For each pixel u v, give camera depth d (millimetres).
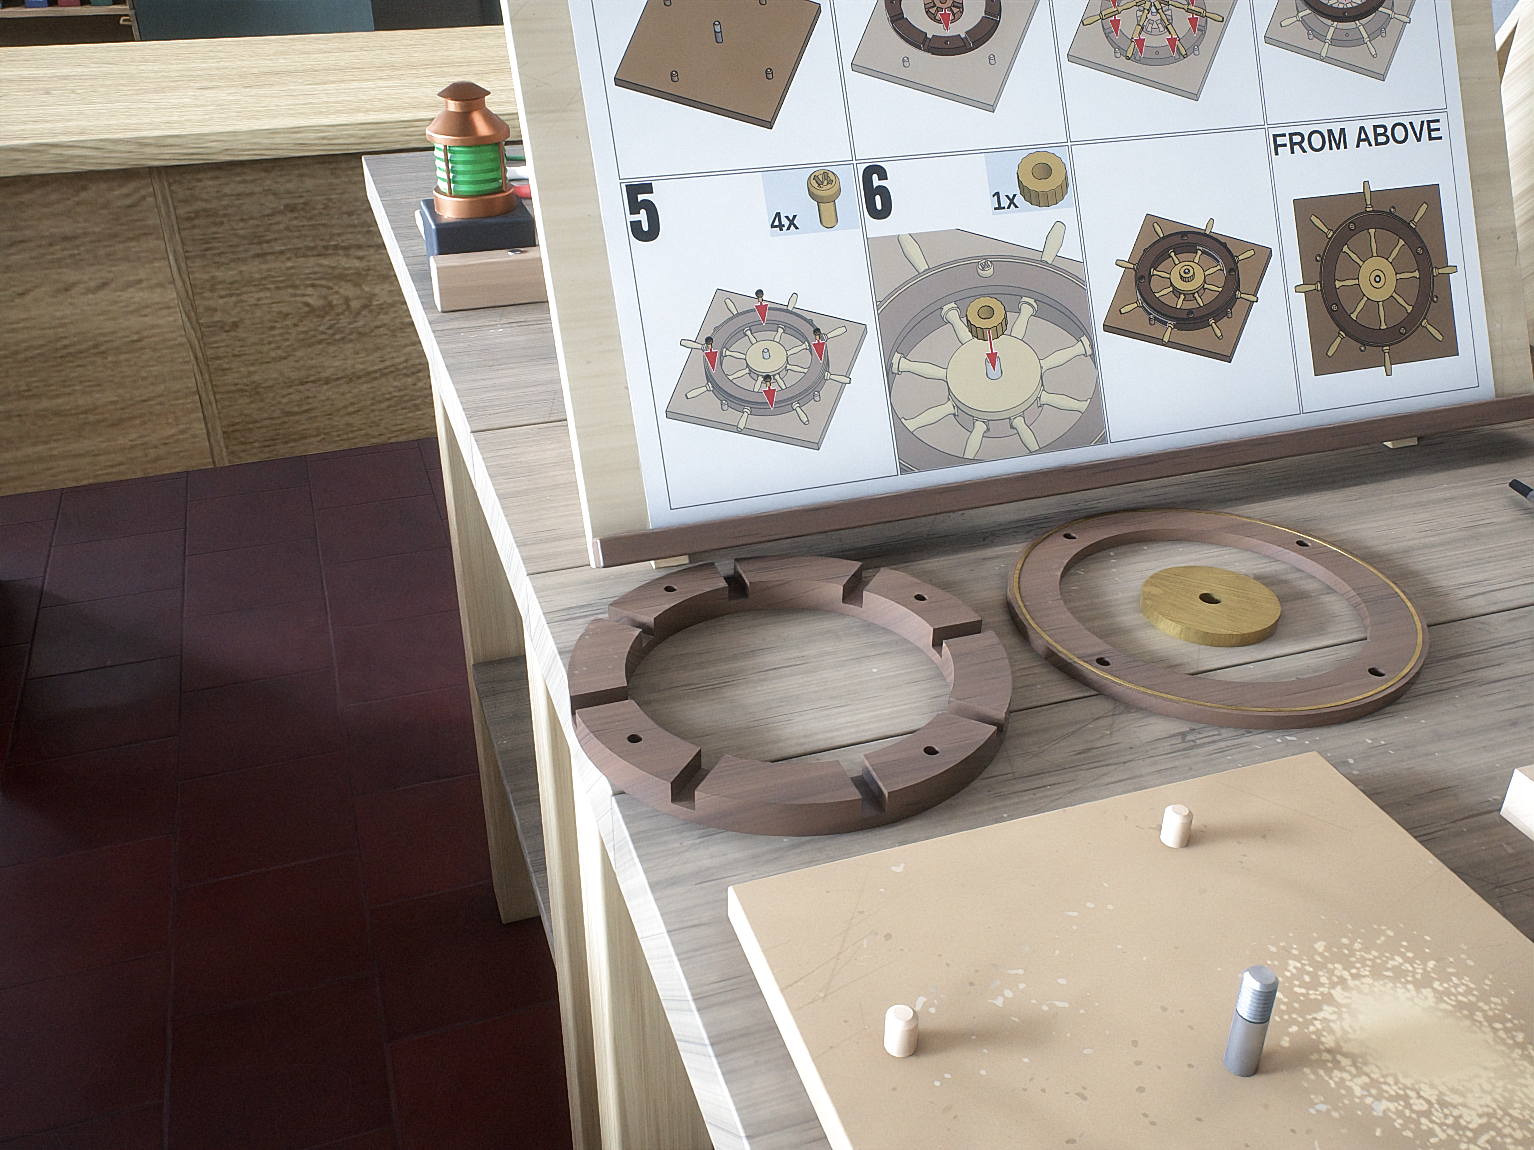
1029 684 505
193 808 1683
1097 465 599
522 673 1329
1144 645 528
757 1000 375
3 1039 1381
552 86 546
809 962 371
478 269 841
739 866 421
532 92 544
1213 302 632
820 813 428
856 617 544
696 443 563
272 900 1547
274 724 1831
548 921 1044
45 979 1448
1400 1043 348
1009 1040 348
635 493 557
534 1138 1280
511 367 771
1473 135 672
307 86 1688
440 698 1882
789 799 428
